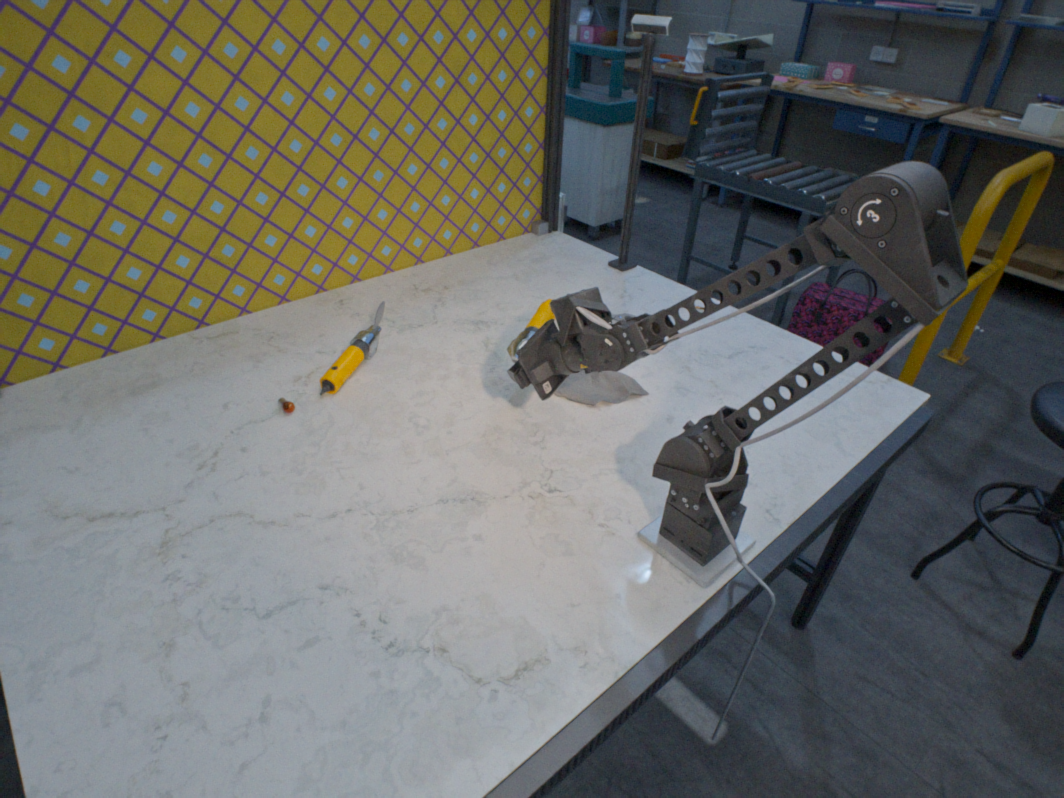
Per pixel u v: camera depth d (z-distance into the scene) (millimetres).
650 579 874
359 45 1333
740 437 775
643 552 914
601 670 760
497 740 687
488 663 762
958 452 2412
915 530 2067
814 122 4618
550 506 984
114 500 959
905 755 1463
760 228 4383
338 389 1200
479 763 666
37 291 1152
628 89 5573
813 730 1510
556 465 1063
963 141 3952
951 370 2913
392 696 723
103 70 1063
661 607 837
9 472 999
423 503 979
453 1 1422
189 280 1331
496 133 1677
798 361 1367
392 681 739
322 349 1340
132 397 1178
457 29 1462
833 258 582
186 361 1285
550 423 1156
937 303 525
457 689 734
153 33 1085
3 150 1023
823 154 4659
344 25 1293
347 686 731
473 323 1455
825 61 4395
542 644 786
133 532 908
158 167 1191
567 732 699
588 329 903
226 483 999
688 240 3311
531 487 1017
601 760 1440
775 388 709
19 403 1150
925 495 2207
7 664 731
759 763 1443
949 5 3701
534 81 1678
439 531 933
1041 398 1528
